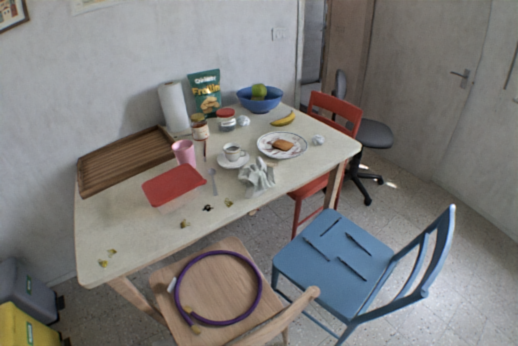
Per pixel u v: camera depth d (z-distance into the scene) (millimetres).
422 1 1112
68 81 696
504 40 820
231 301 711
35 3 439
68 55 641
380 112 1908
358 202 1649
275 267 815
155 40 830
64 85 693
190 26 879
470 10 870
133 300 644
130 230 582
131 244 546
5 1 347
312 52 3478
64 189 904
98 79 775
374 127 1492
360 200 1664
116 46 746
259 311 682
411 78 1514
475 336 755
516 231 1145
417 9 1179
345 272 776
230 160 788
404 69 1527
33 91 614
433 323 893
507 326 714
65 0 511
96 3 591
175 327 631
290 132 936
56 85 670
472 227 1351
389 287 1113
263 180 704
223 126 977
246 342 338
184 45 918
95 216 619
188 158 744
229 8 922
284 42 1208
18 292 672
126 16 698
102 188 706
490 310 838
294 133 929
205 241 1427
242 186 716
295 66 1356
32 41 513
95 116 849
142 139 965
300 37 1230
